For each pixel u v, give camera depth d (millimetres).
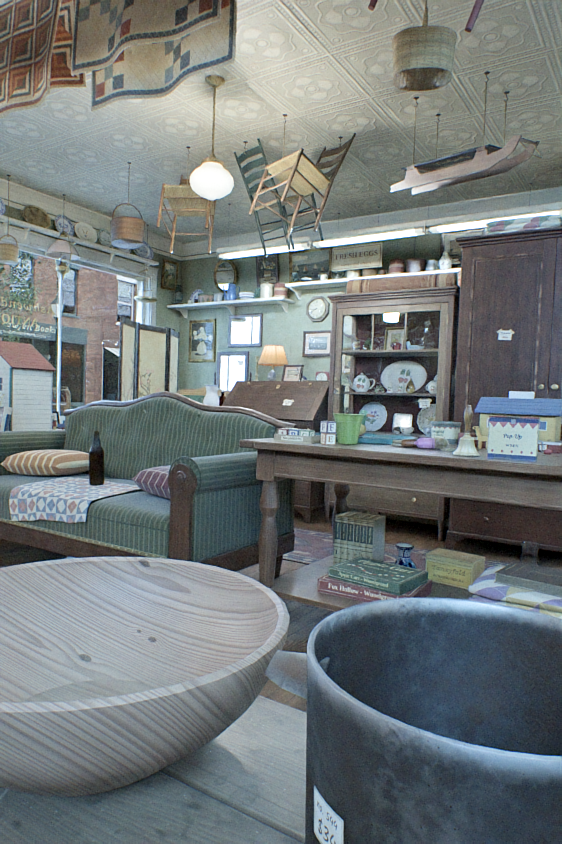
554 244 3463
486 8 3273
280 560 2900
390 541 3995
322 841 306
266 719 546
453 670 436
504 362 3628
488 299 3673
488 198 6195
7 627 585
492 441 1799
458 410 3782
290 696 1846
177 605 638
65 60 2979
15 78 3008
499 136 4804
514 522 3632
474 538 3757
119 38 2563
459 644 436
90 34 2730
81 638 612
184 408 3191
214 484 2343
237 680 402
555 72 3866
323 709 305
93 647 608
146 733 367
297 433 2186
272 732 525
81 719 345
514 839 245
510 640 424
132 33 2507
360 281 4467
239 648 562
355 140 4975
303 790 448
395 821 266
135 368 5784
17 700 536
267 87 4185
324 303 7351
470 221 5256
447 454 1910
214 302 7983
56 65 2993
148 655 603
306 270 7502
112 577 653
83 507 2606
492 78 3964
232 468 2436
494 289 3652
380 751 270
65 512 2666
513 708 422
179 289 8421
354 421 2171
